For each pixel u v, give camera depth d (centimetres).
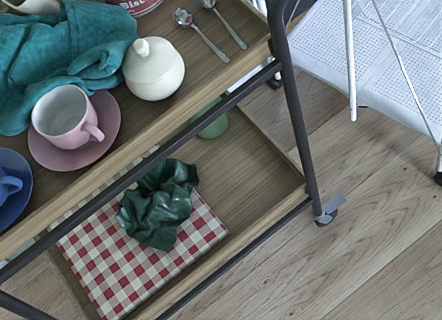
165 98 92.7
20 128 90.9
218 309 150.2
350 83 142.2
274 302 147.8
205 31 96.7
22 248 164.5
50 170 91.9
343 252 149.3
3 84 92.9
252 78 92.3
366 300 143.3
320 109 167.7
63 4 96.9
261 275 151.4
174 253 135.4
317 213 143.7
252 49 89.7
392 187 153.6
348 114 165.2
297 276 149.3
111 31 94.5
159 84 87.3
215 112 91.3
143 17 100.8
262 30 94.2
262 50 90.8
